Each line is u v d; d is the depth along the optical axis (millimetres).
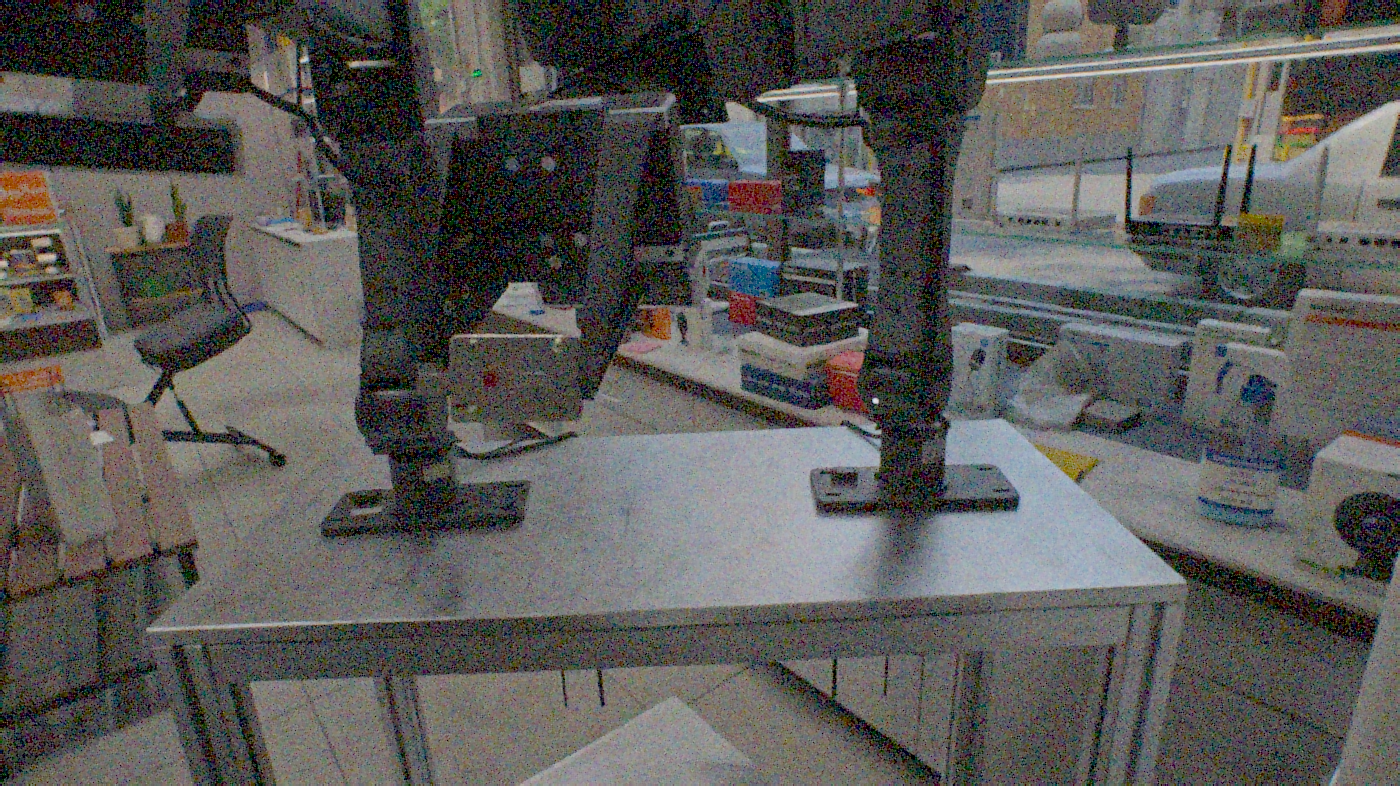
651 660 580
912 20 527
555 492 759
